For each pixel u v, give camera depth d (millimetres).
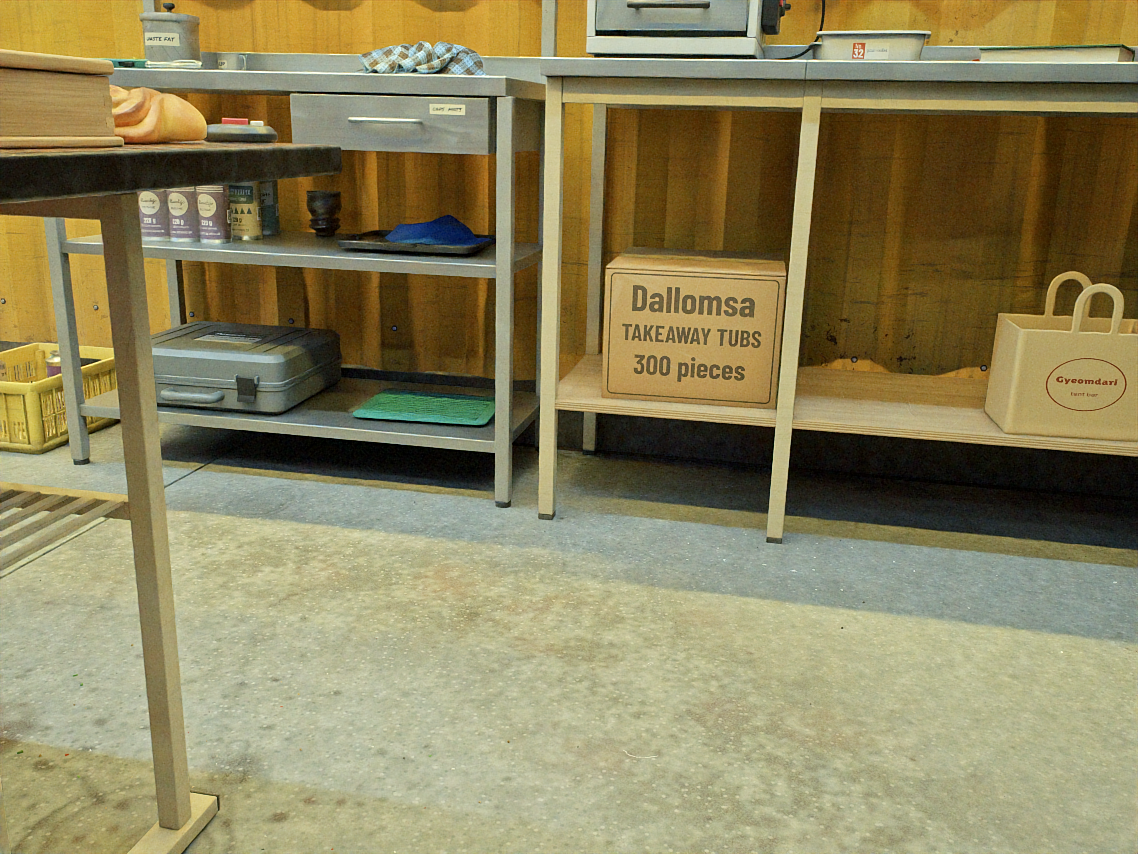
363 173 2533
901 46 1781
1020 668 1569
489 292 2521
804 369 2357
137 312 976
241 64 2393
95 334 2786
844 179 2292
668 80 1830
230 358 2256
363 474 2347
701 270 1967
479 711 1414
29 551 907
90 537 1961
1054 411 1862
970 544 2038
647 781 1273
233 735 1346
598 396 2074
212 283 2686
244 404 2276
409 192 2502
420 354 2618
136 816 1188
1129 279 2213
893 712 1439
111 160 741
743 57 1838
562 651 1580
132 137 892
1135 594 1835
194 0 2500
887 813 1226
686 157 2373
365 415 2261
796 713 1430
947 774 1304
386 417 2251
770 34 2095
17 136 718
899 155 2250
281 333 2489
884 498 2281
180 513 2090
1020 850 1171
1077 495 2354
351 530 2025
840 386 2207
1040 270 2272
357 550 1932
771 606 1748
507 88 1940
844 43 1805
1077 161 2206
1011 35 2139
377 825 1181
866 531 2089
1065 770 1320
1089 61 1742
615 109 2344
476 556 1918
